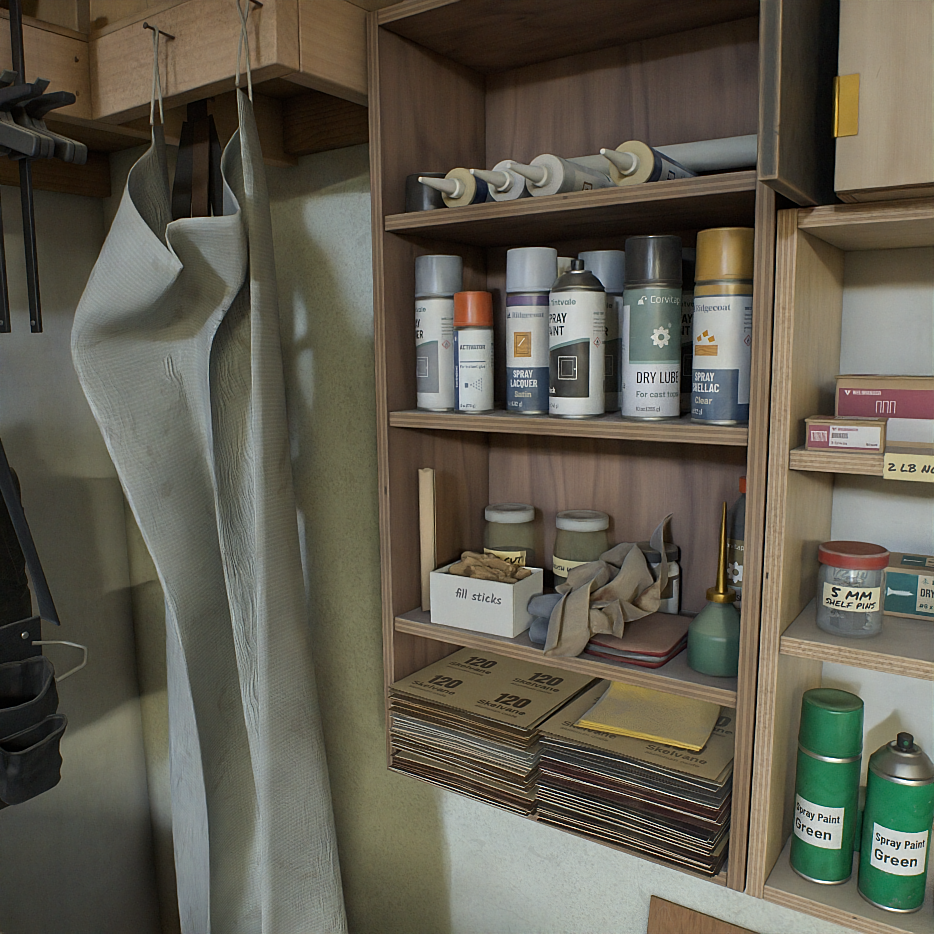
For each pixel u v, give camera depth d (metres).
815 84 0.719
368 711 1.530
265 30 0.920
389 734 1.161
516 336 1.008
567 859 1.319
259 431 0.904
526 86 1.176
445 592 1.088
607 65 1.104
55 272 1.718
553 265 1.000
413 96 1.081
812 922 1.102
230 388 1.000
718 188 0.812
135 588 1.913
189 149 1.218
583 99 1.130
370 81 1.031
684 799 0.902
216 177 1.204
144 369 0.938
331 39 0.984
